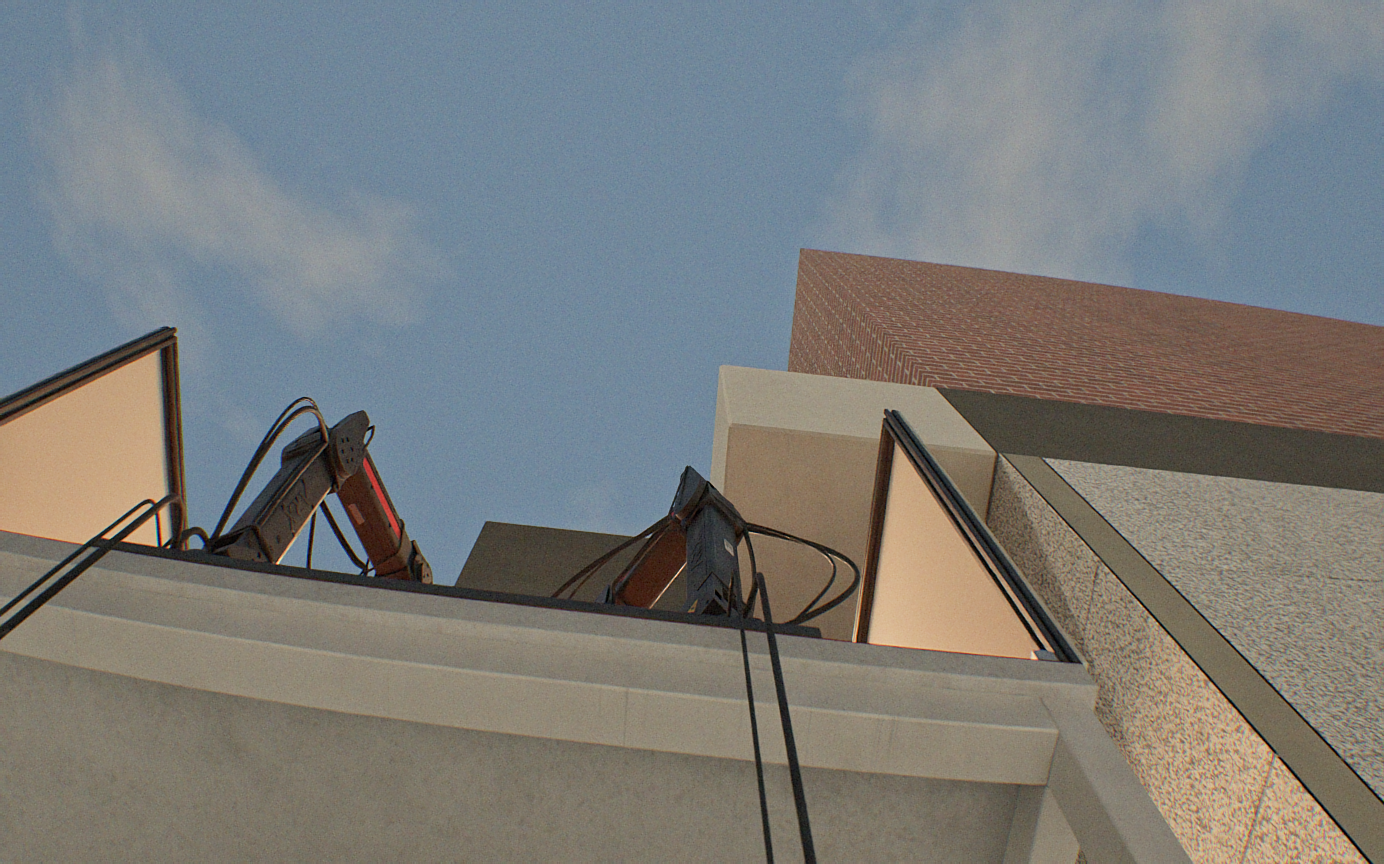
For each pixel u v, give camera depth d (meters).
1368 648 1.708
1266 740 1.390
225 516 0.820
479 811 0.708
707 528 1.017
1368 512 2.520
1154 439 3.023
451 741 0.693
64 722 0.699
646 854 0.715
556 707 0.636
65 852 0.731
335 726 0.692
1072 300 6.050
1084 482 2.525
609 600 1.217
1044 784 0.647
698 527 1.048
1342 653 1.683
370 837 0.716
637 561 1.141
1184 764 1.608
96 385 1.159
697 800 0.702
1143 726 1.769
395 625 0.670
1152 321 5.603
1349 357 5.311
